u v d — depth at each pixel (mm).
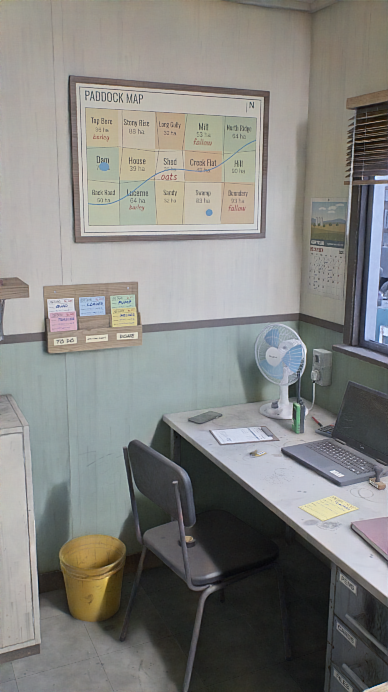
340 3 2575
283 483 2140
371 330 2674
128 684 2268
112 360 2712
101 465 2791
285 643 2373
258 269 2901
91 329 2596
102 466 2794
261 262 2900
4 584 2296
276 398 3085
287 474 2210
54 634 2527
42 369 2600
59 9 2347
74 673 2319
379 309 4149
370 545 1752
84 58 2420
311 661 2384
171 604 2717
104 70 2457
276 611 2674
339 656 1779
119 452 2813
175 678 2297
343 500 2016
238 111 2695
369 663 1658
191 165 2661
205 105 2632
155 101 2547
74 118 2430
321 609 2688
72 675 2310
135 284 2677
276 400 3029
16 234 2452
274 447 2452
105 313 2651
